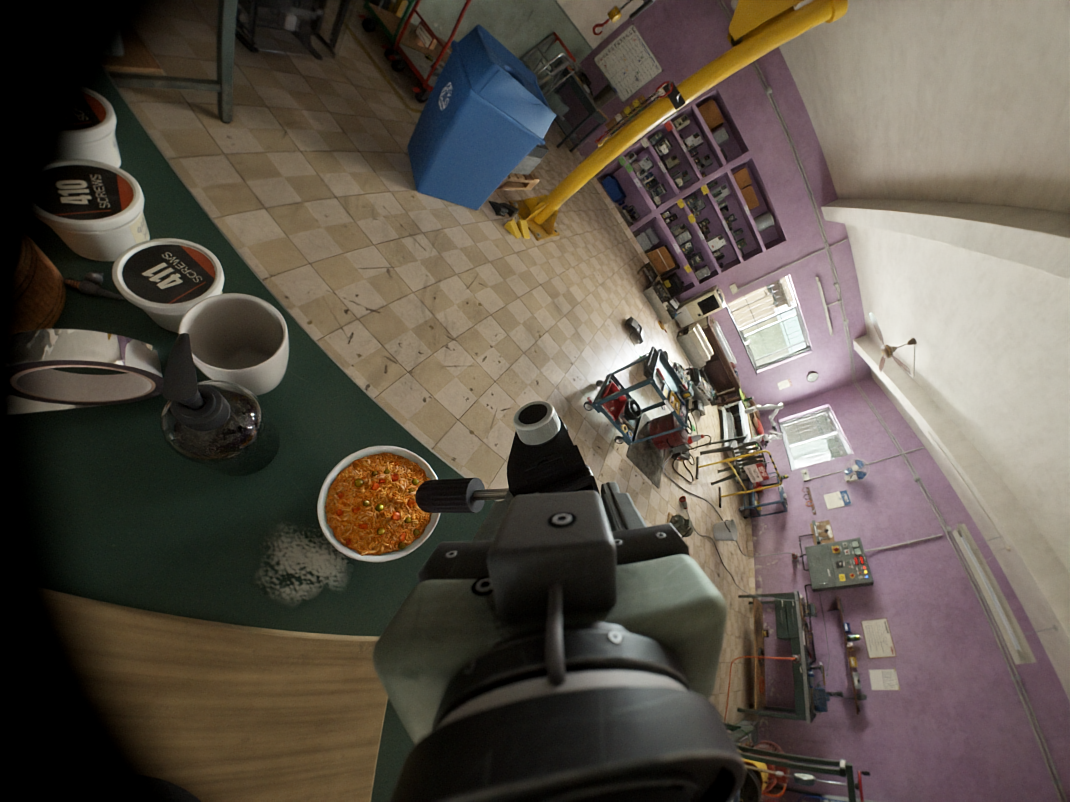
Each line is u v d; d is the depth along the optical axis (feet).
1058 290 2.661
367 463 0.717
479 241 4.752
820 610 8.759
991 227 3.137
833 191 10.014
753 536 13.221
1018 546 4.153
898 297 9.059
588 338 7.097
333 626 0.524
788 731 6.050
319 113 2.186
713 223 13.660
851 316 13.635
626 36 7.462
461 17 2.734
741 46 3.386
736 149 10.968
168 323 0.316
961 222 3.802
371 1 2.744
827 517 11.547
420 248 3.569
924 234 5.135
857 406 14.900
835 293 13.091
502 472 3.792
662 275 14.940
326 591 0.554
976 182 3.492
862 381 15.914
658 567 0.247
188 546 0.292
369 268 2.798
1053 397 3.317
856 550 9.190
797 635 7.406
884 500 10.285
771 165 10.039
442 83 2.747
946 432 7.674
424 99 3.949
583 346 6.779
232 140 1.283
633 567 0.247
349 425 0.801
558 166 9.267
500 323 4.692
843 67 4.990
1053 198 2.132
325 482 0.579
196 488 0.347
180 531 0.286
